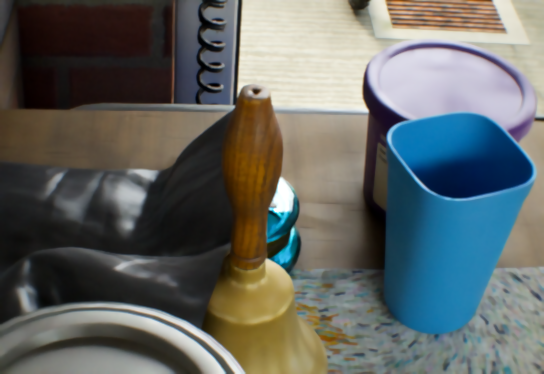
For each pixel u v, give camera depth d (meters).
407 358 0.531
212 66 1.017
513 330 0.551
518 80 0.596
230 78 1.191
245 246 0.464
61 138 0.659
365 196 0.628
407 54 0.612
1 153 0.643
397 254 0.522
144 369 0.352
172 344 0.355
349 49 2.503
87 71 1.139
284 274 0.494
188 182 0.557
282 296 0.482
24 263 0.471
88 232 0.572
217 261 0.475
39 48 1.118
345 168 0.653
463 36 2.587
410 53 0.613
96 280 0.468
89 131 0.666
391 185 0.509
